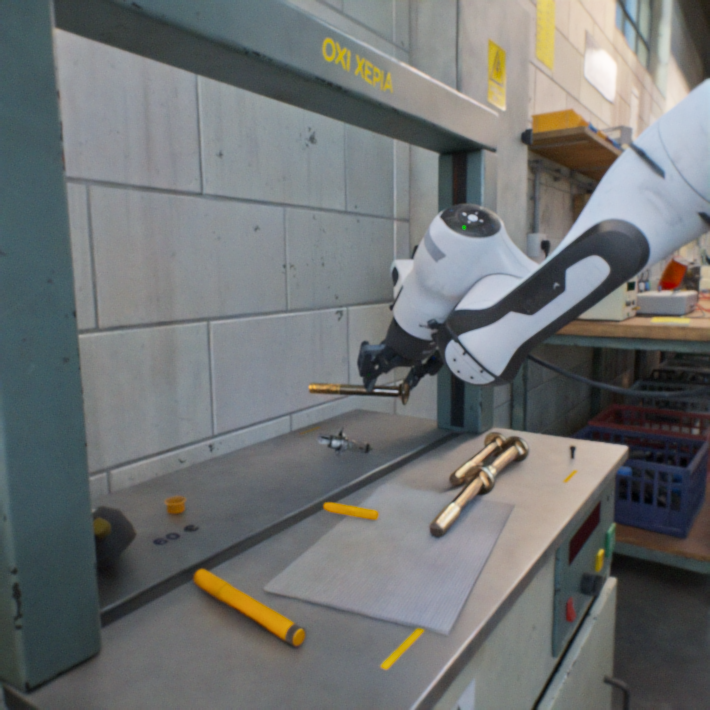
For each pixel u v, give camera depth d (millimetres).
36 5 407
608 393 3564
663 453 2510
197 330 986
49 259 426
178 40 531
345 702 423
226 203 1020
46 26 414
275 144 1108
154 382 923
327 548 650
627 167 543
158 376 929
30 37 406
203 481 875
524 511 750
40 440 429
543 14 2224
